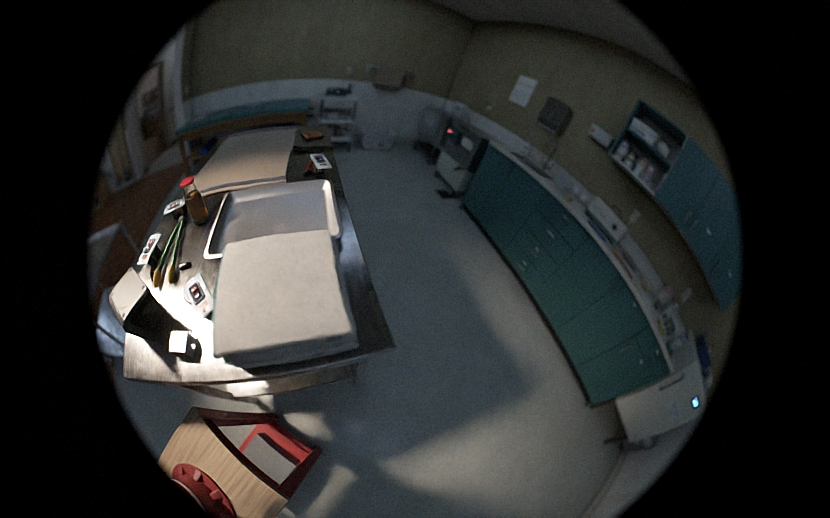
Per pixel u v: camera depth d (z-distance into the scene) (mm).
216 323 198
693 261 593
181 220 340
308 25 1273
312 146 780
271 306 250
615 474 504
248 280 259
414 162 2994
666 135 593
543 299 1572
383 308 1344
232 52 1011
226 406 615
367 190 2164
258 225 444
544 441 905
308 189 580
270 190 521
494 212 1955
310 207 538
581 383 1239
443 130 2634
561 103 1357
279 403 769
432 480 690
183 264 288
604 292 1069
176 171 1511
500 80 1987
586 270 1197
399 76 2295
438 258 1785
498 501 592
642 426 546
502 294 1720
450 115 2902
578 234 1226
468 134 2069
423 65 2378
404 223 1962
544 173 1724
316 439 713
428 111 2752
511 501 583
